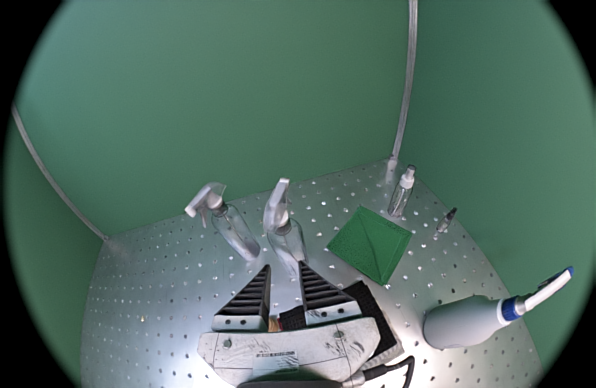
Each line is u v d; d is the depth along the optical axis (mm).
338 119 497
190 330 269
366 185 569
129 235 481
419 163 542
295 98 421
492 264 277
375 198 524
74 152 229
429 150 478
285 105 426
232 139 442
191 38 243
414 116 496
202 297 336
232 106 385
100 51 140
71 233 269
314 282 139
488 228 298
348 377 57
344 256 390
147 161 382
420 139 504
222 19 239
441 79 336
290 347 72
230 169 501
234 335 79
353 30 325
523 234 187
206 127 395
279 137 483
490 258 286
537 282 122
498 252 261
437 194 486
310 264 395
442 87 345
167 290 340
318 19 293
